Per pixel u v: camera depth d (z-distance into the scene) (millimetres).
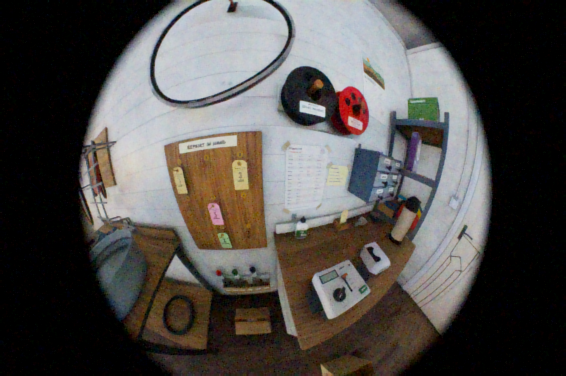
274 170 422
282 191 466
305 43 227
